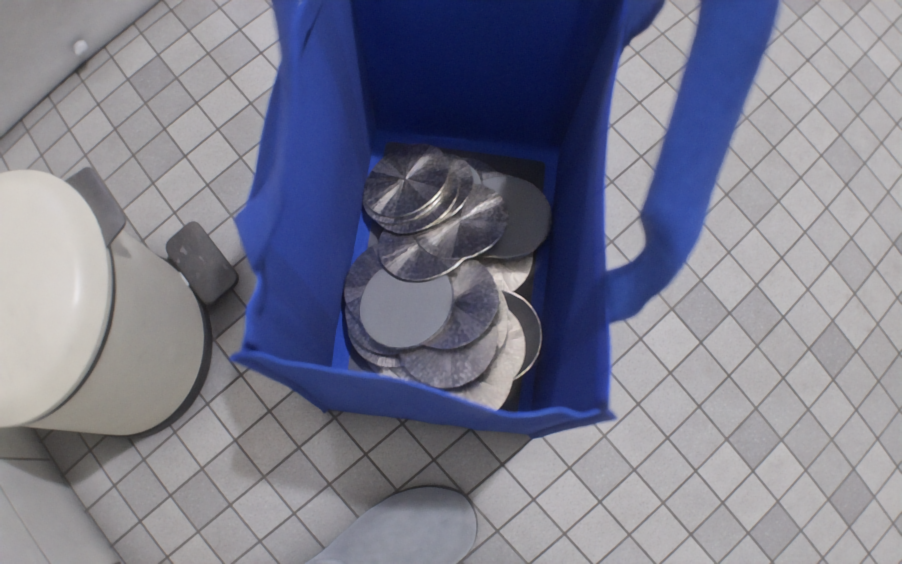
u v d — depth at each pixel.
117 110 0.868
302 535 0.763
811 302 0.819
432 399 0.498
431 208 0.784
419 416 0.706
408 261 0.768
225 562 0.755
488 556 0.760
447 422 0.741
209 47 0.886
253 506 0.769
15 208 0.515
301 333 0.592
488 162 0.849
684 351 0.807
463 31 0.631
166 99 0.870
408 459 0.782
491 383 0.756
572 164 0.720
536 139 0.829
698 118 0.306
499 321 0.749
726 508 0.770
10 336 0.489
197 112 0.866
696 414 0.792
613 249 0.831
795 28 0.902
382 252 0.782
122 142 0.858
